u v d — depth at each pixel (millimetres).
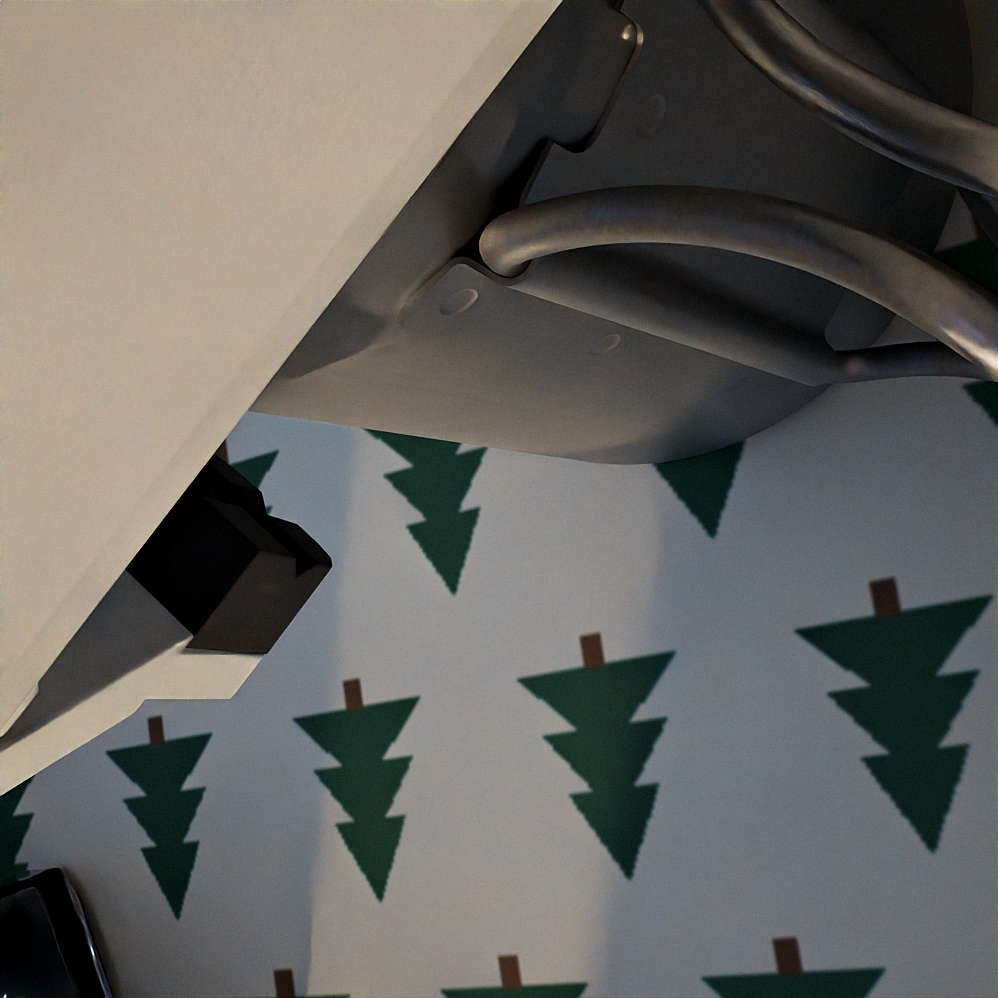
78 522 70
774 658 203
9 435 62
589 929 216
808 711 200
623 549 216
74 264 58
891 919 193
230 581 111
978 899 187
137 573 113
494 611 228
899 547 195
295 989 245
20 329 58
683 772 210
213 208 62
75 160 54
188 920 259
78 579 73
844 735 198
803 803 200
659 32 119
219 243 64
